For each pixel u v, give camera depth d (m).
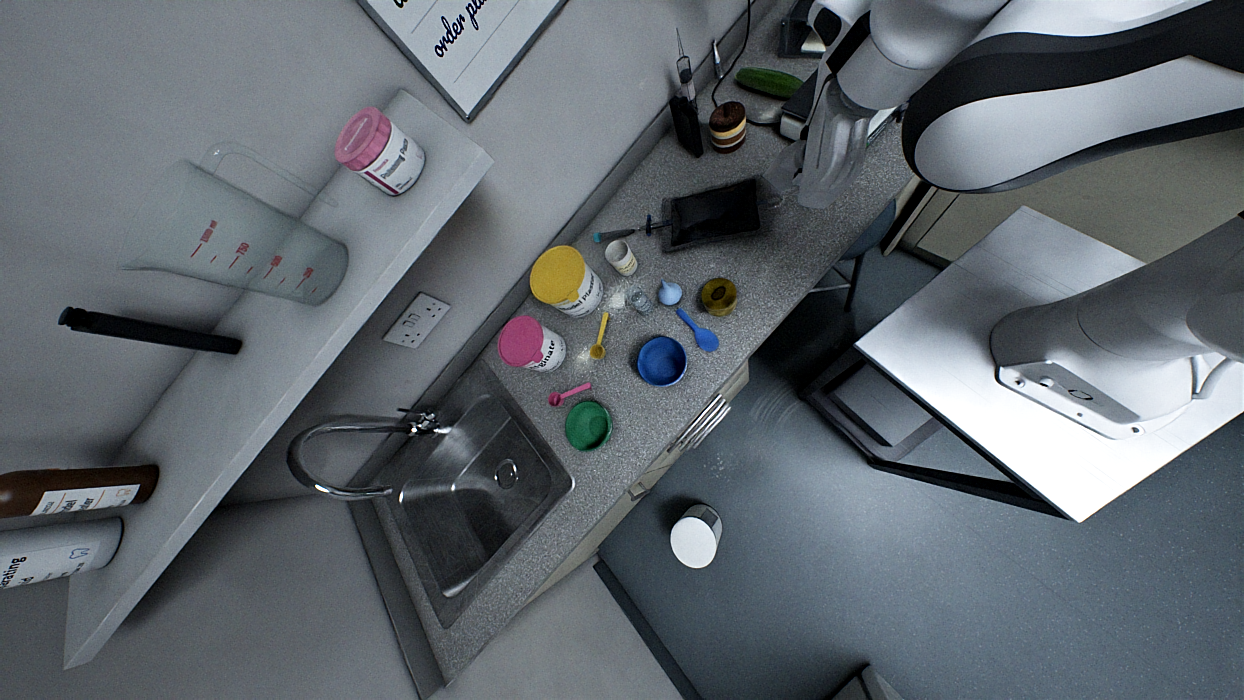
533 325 0.783
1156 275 0.351
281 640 0.652
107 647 0.518
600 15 0.646
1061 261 0.553
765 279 0.734
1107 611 1.004
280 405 0.427
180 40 0.373
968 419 0.547
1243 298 0.247
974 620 1.098
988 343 0.561
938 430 1.251
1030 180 0.219
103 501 0.448
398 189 0.431
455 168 0.410
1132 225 0.797
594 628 1.220
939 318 0.595
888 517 1.241
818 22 0.319
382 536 0.937
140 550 0.457
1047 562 1.071
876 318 1.415
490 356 0.970
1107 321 0.393
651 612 1.449
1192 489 1.003
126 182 0.407
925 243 1.257
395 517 0.944
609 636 1.239
